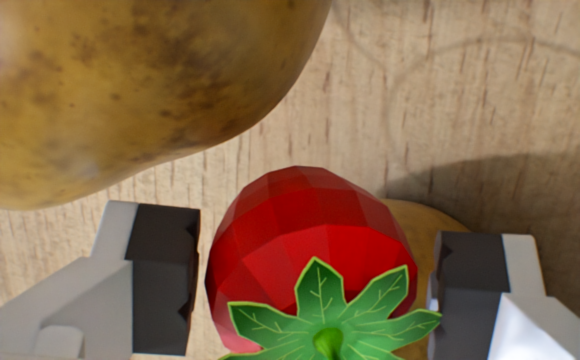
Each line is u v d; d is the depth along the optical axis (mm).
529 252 188
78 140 183
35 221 332
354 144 279
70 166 187
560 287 301
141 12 171
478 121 265
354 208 182
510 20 242
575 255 291
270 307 172
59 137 182
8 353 150
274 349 179
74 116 180
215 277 184
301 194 183
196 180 302
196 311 347
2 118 181
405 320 180
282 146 285
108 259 179
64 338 163
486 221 289
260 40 181
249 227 182
